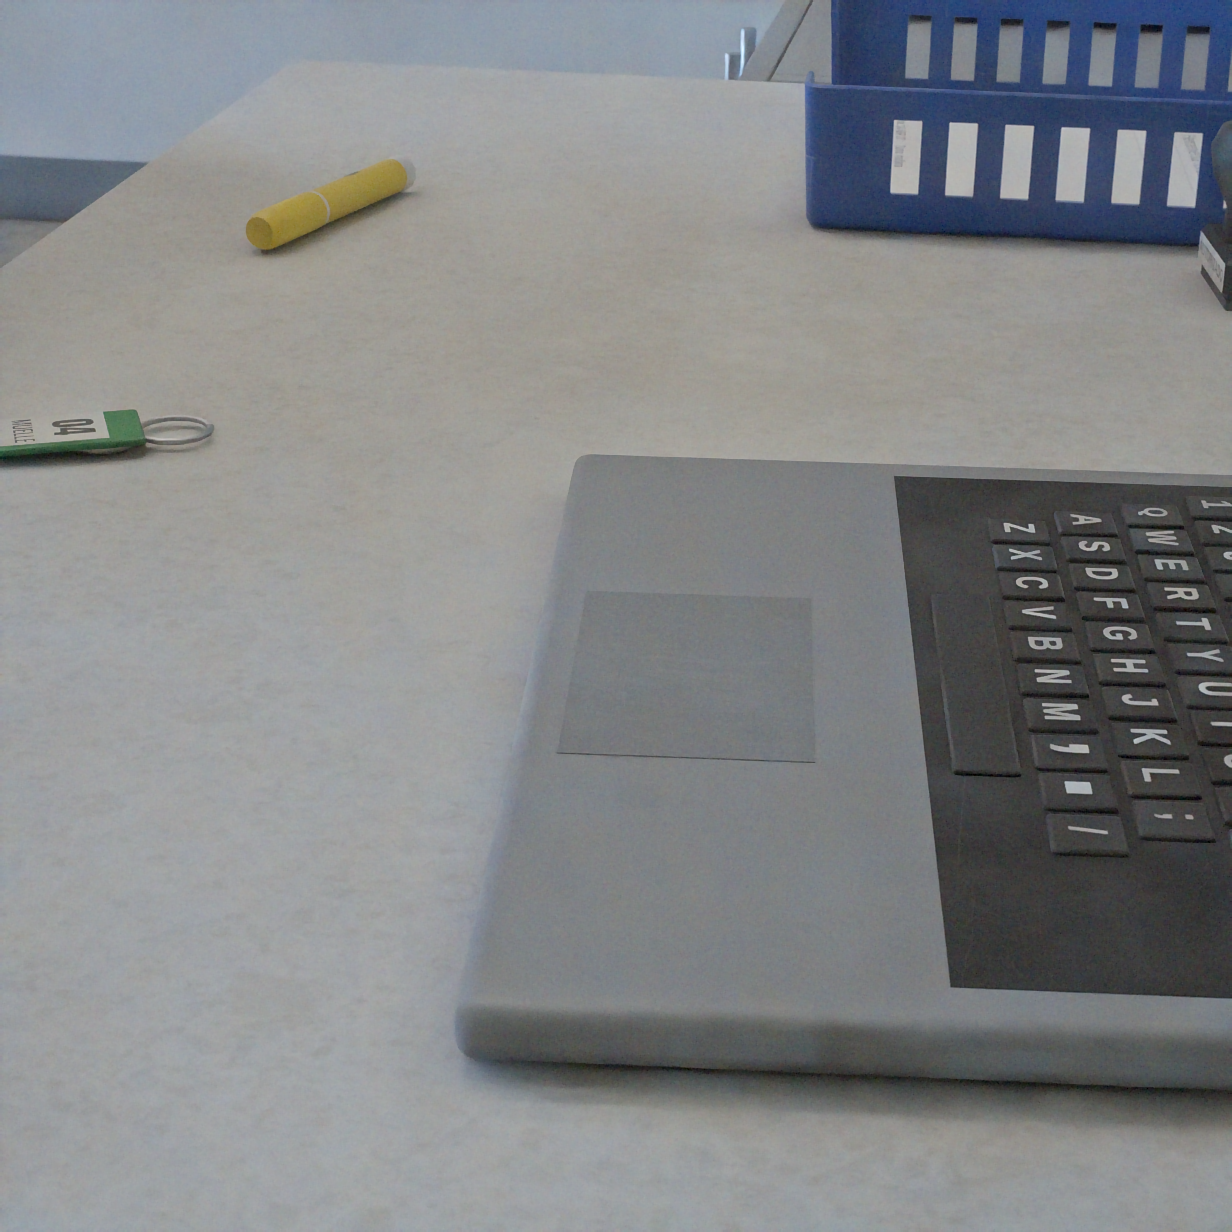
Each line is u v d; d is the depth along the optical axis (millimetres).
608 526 749
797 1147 494
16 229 3829
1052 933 539
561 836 575
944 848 572
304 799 624
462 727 662
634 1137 497
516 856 567
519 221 1125
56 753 645
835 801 593
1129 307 1017
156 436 863
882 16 1322
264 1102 506
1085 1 1306
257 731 658
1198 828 580
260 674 690
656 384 920
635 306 1009
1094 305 1019
